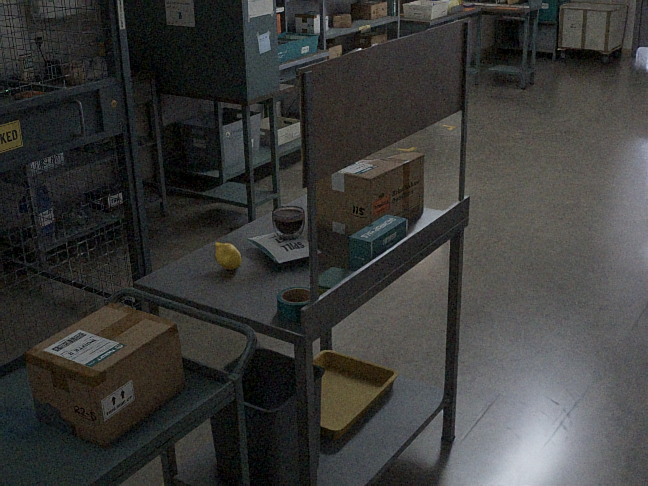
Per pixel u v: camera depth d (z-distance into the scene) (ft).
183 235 15.995
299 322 6.751
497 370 11.275
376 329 12.414
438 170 19.278
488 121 23.191
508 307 12.952
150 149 18.182
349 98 6.459
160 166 16.533
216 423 7.933
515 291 13.456
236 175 17.835
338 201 8.331
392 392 9.672
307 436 6.966
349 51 22.161
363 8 22.646
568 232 15.677
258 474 7.862
